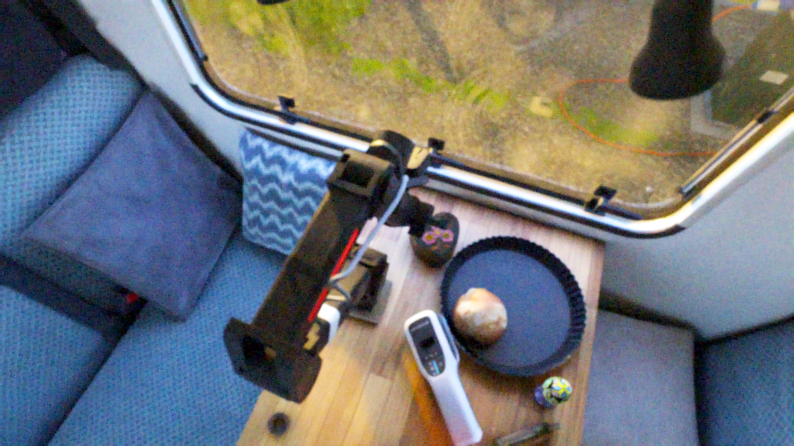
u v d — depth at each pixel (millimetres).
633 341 968
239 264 1128
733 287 854
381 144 573
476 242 830
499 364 739
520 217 894
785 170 593
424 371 686
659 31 288
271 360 453
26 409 890
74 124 834
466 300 749
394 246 853
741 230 716
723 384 947
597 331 978
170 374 983
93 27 847
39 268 840
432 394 713
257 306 1073
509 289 810
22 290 817
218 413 944
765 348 871
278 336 411
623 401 891
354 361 737
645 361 945
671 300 974
